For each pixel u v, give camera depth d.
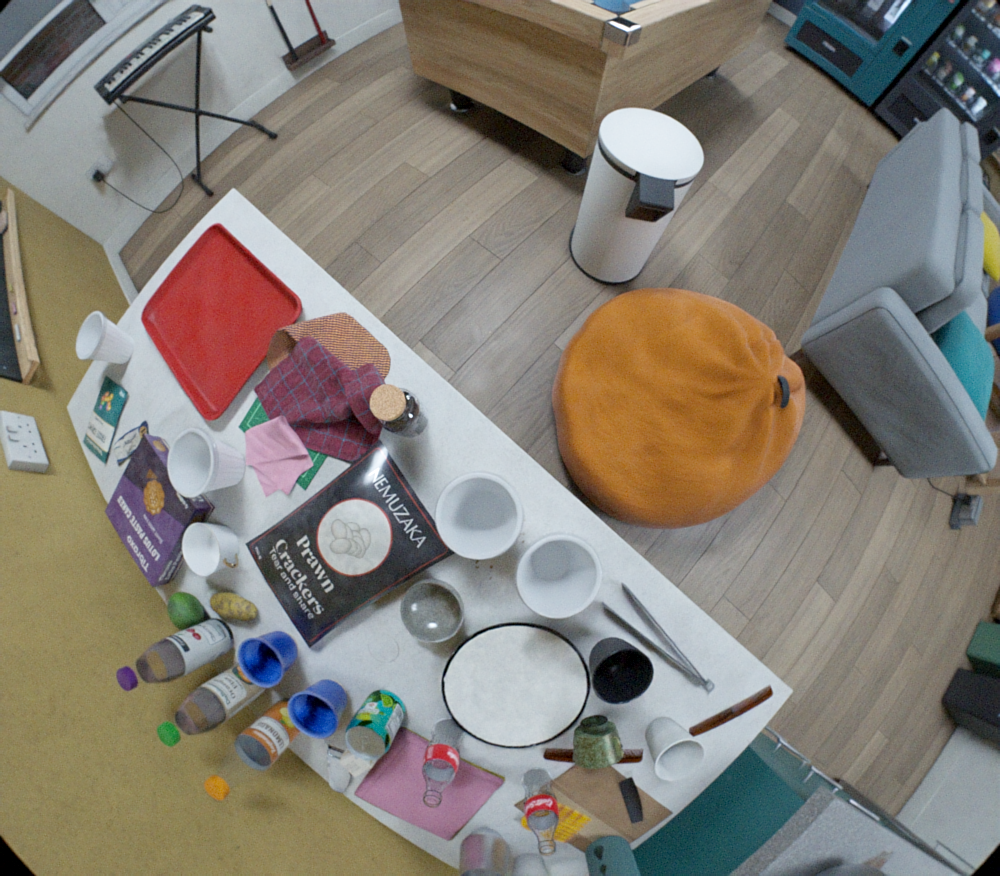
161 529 0.505
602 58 0.811
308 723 0.448
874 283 0.878
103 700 0.301
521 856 0.451
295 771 0.473
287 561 0.504
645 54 0.899
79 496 0.518
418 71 1.315
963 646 1.102
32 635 0.264
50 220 0.966
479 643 0.521
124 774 0.243
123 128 1.080
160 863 0.181
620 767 0.491
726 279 1.424
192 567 0.492
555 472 1.307
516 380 1.358
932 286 0.673
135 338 0.623
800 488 1.284
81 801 0.169
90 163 1.050
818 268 1.442
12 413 0.422
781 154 1.566
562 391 1.164
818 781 0.688
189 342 0.613
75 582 0.394
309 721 0.453
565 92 1.010
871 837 0.284
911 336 0.771
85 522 0.496
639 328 1.112
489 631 0.519
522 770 0.494
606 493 1.100
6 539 0.307
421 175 1.513
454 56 1.126
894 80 1.472
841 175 1.560
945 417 0.787
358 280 1.430
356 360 0.599
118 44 0.755
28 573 0.316
